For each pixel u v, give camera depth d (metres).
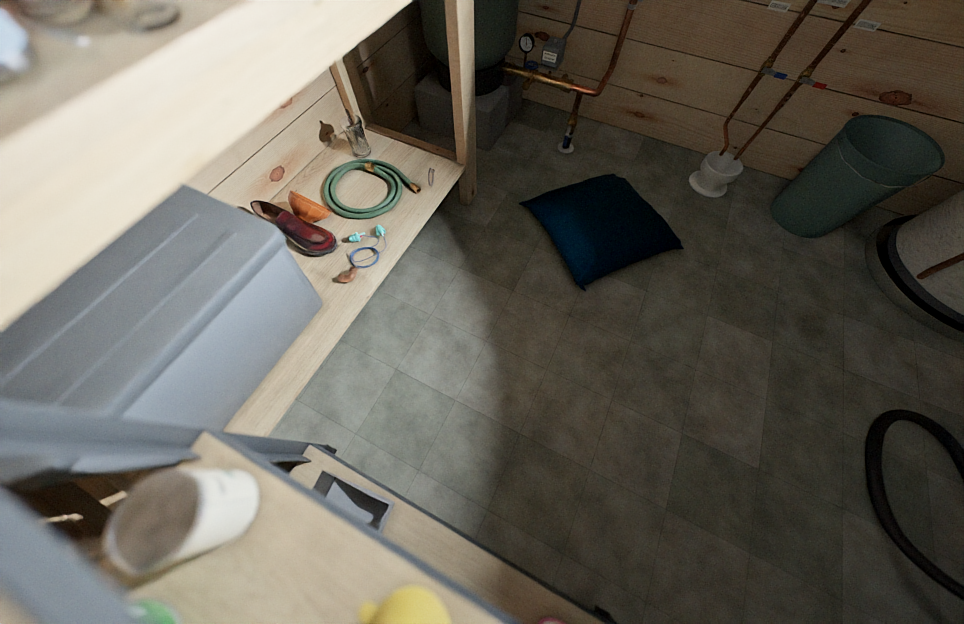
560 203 1.287
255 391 0.858
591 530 0.916
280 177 1.159
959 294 1.110
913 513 0.942
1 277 0.332
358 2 0.565
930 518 0.937
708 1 1.183
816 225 1.311
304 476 0.863
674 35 1.299
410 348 1.148
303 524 0.500
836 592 0.861
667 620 0.833
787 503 0.950
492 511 0.934
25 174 0.305
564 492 0.957
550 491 0.958
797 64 1.211
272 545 0.488
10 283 0.339
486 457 0.996
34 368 0.558
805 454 1.008
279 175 1.152
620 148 1.616
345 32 0.566
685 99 1.456
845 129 1.202
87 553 0.533
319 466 0.874
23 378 0.550
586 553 0.893
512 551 0.894
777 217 1.406
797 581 0.870
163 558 0.382
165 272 0.644
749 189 1.501
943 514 0.941
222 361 0.712
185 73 0.379
